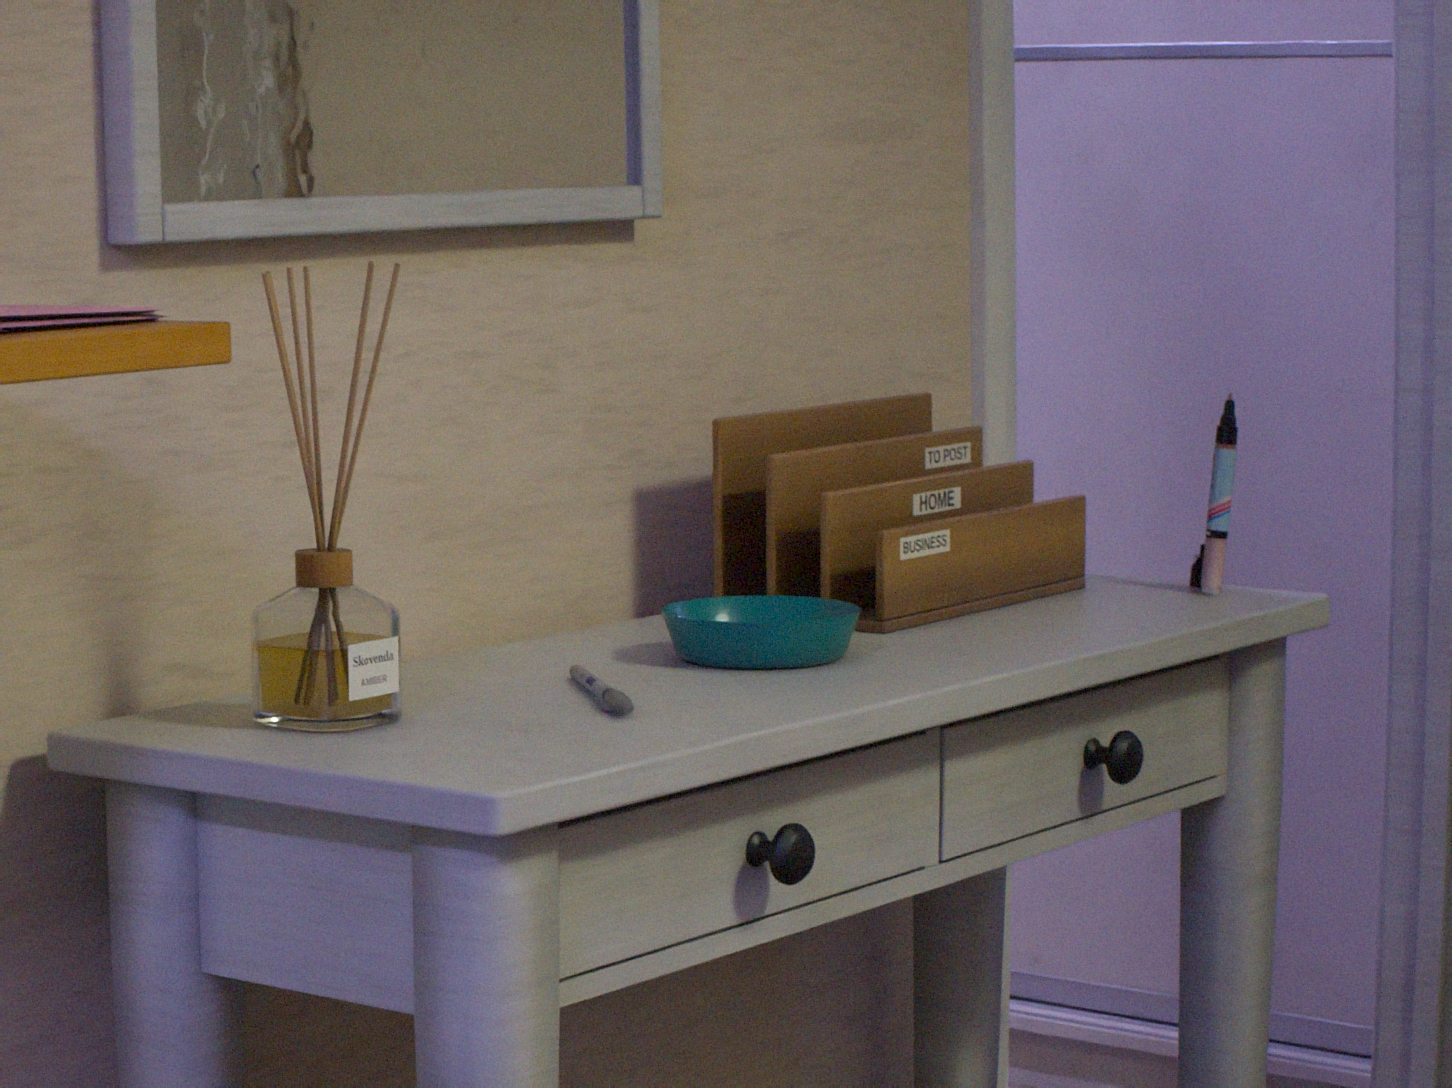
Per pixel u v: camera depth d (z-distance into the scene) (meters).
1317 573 3.684
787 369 2.369
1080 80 3.790
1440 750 3.320
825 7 2.358
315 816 1.795
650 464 2.269
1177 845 3.863
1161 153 3.734
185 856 1.856
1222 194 3.689
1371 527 3.628
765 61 2.314
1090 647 2.066
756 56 2.306
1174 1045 3.843
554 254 2.173
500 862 1.698
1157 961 3.905
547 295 2.173
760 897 1.888
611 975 1.801
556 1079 1.752
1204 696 2.236
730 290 2.312
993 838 2.059
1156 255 3.760
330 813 1.787
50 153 1.857
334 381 2.040
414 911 1.735
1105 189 3.792
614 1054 2.313
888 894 1.985
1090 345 3.840
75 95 1.865
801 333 2.377
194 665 1.982
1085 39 3.776
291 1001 2.074
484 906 1.701
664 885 1.822
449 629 2.140
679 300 2.272
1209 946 2.308
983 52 2.486
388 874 1.765
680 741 1.783
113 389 1.911
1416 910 3.378
